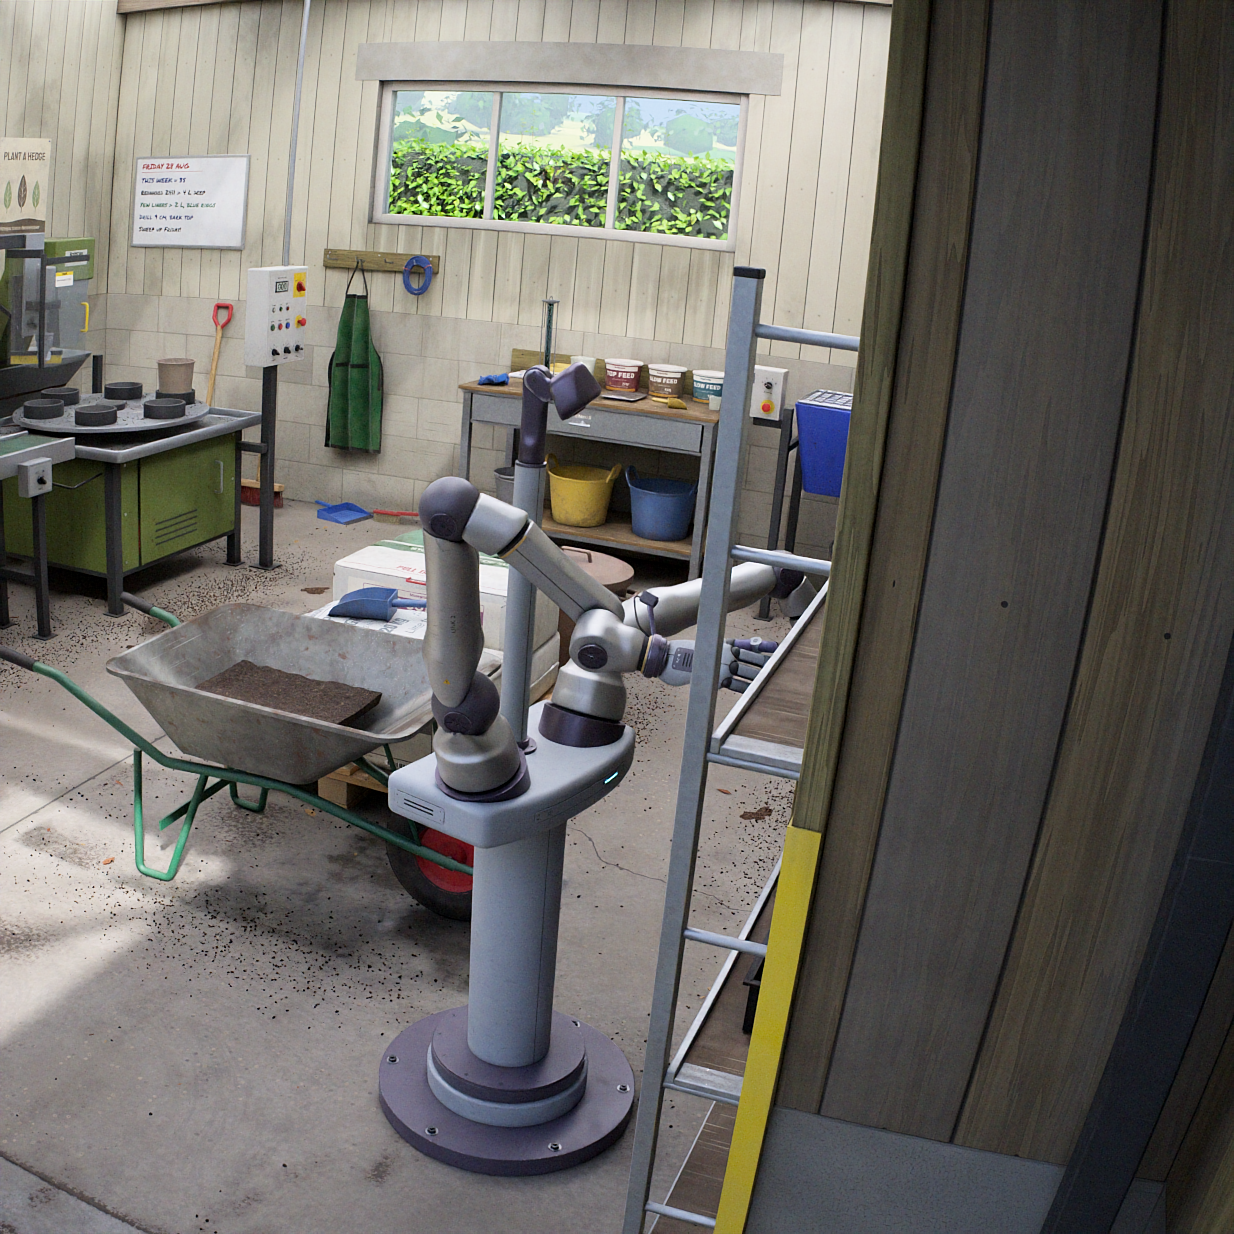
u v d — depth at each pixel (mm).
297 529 6588
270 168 6618
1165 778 1089
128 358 7290
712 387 5948
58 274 4889
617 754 2377
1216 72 899
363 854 3525
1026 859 1157
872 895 1220
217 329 6952
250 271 5349
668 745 4419
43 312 4857
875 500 1098
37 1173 2153
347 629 3463
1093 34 925
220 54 6510
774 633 5645
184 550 5512
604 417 5774
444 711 2062
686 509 6001
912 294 1046
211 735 3067
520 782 2165
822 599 2057
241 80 6516
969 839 1170
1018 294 1016
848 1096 1297
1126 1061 1039
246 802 3690
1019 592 1090
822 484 5599
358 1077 2608
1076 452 1038
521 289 6360
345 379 6767
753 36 5596
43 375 5716
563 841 2382
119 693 4392
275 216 6693
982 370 1046
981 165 993
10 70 5896
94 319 7163
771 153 5748
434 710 2081
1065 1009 1186
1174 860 1026
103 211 6981
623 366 6058
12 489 5152
